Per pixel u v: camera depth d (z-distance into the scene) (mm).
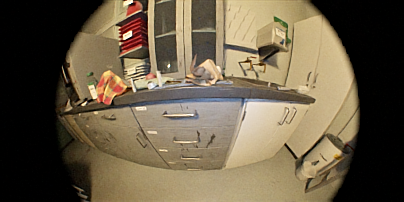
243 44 591
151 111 293
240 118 370
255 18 449
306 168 432
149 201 386
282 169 608
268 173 621
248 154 552
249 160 633
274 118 361
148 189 484
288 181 461
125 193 359
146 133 362
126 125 326
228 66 786
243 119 337
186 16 281
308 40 292
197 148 446
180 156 493
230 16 460
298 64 549
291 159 676
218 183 618
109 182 364
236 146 462
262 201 390
